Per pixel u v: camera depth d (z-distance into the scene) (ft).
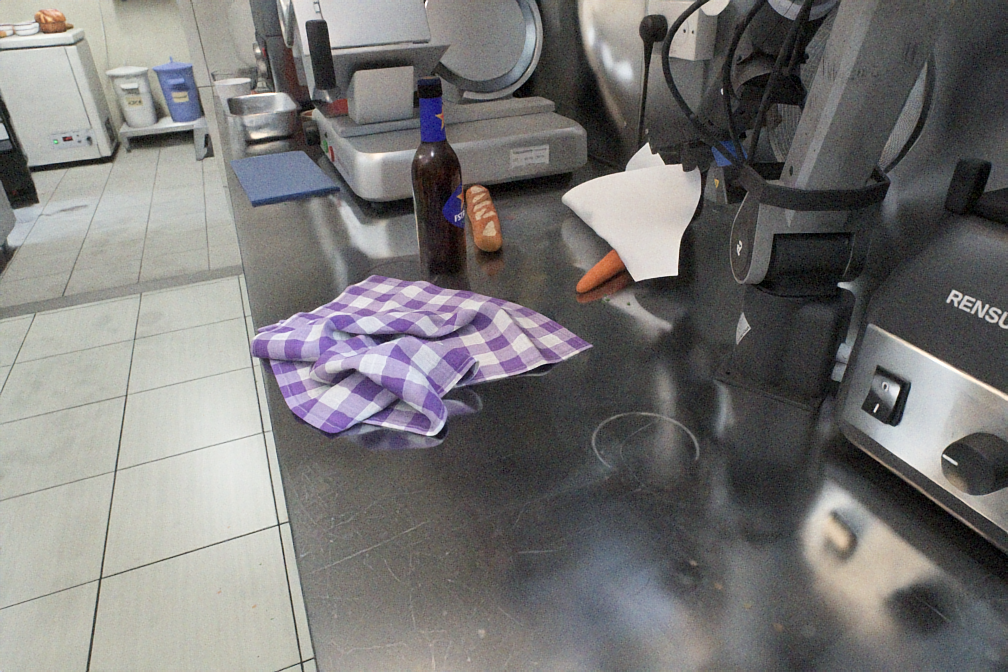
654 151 2.415
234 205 3.524
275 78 5.563
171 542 5.169
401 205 3.425
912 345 1.395
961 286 1.318
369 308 2.408
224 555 5.038
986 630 1.211
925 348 1.378
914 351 1.385
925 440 1.408
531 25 4.221
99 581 4.864
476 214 3.024
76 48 14.244
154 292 9.185
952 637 1.202
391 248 2.920
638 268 2.453
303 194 3.627
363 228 3.150
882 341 1.454
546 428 1.777
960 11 2.014
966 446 1.247
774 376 1.870
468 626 1.259
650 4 3.222
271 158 4.299
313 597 1.330
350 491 1.592
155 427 6.476
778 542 1.410
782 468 1.610
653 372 1.995
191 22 7.969
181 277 9.597
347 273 2.702
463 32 4.060
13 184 12.574
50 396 7.014
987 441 1.245
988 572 1.322
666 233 2.455
